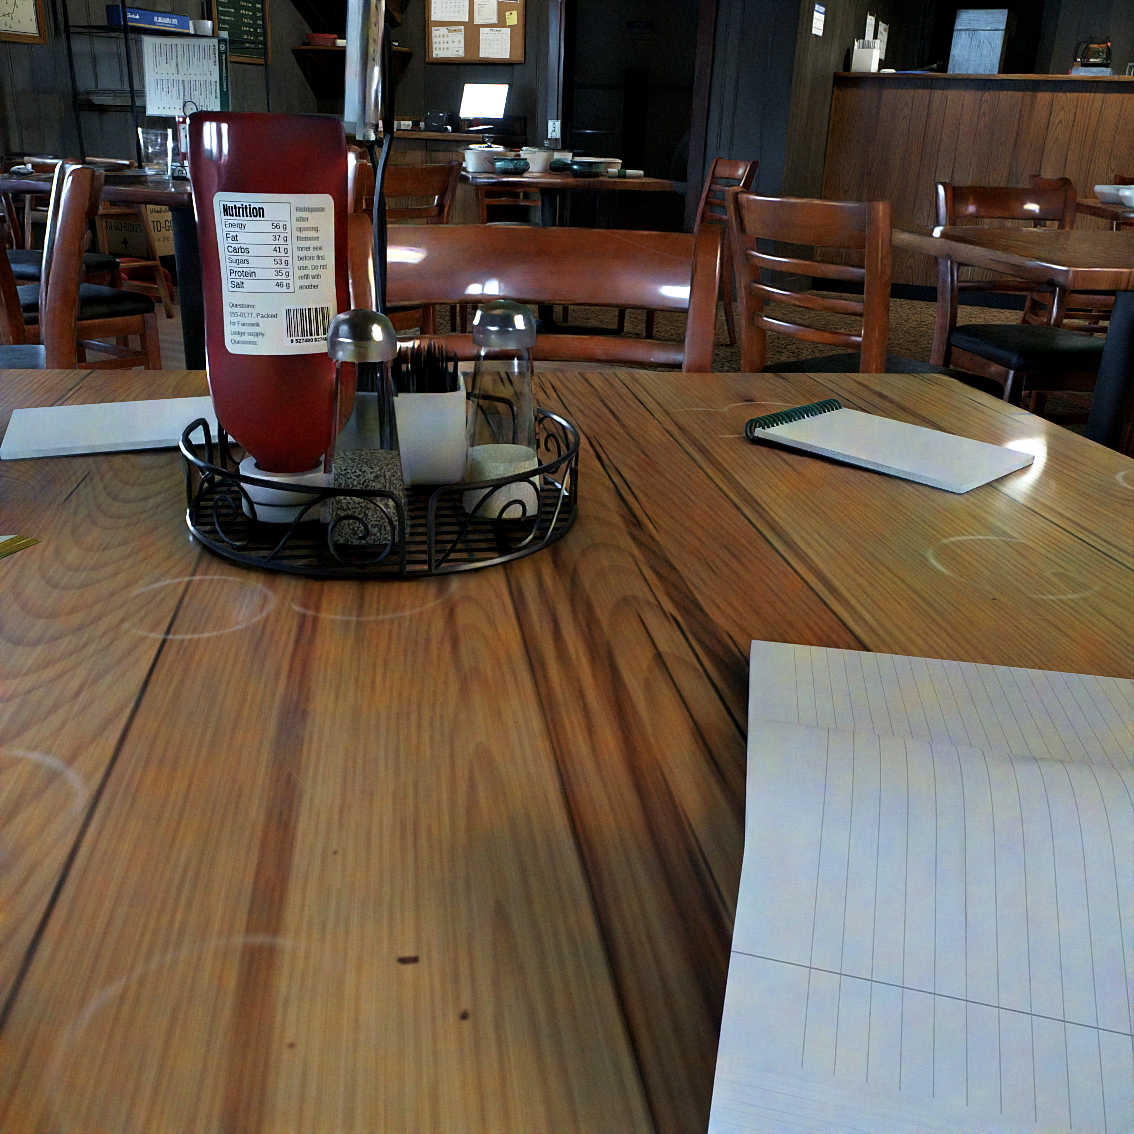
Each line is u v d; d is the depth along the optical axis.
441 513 0.567
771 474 0.656
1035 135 6.439
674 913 0.283
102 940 0.266
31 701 0.371
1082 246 2.316
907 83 6.663
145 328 3.051
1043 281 1.986
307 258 0.484
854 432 0.727
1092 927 0.223
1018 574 0.517
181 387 0.808
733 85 6.273
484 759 0.348
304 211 0.476
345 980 0.256
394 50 6.947
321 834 0.308
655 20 9.278
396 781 0.335
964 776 0.251
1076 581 0.512
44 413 0.702
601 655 0.421
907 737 0.356
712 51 6.259
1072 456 0.721
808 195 6.874
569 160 5.169
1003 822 0.240
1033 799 0.245
